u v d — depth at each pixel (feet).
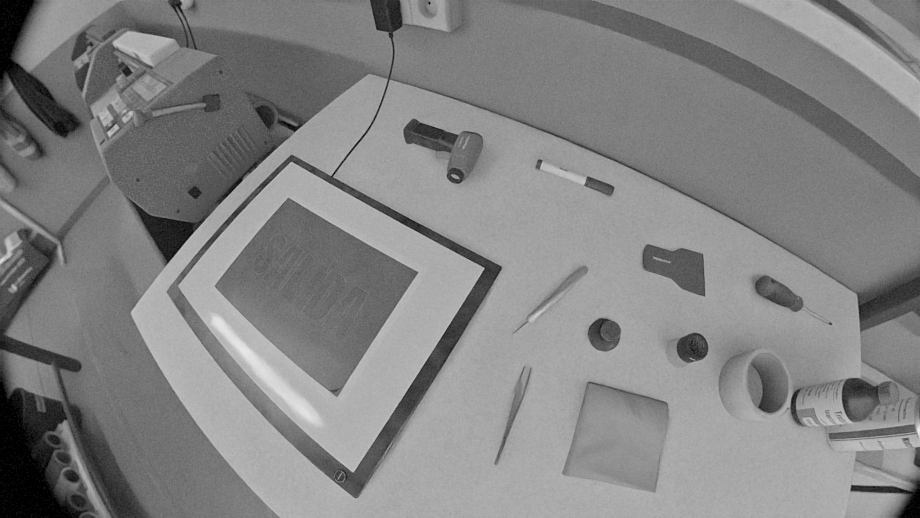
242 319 1.190
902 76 0.260
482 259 1.374
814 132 0.968
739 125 1.190
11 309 3.298
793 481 0.808
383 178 1.649
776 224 1.417
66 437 2.027
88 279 4.158
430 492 0.911
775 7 0.351
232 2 2.325
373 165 1.700
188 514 2.443
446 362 1.168
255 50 2.864
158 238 2.313
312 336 1.172
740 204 1.488
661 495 0.874
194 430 3.099
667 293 1.313
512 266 1.386
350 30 2.001
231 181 1.779
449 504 0.890
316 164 1.712
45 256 4.227
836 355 1.081
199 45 3.546
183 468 2.779
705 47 1.038
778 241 1.481
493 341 1.214
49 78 3.206
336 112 1.969
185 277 1.282
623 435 0.989
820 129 0.940
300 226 1.451
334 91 2.757
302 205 1.520
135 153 1.117
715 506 0.820
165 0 2.941
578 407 1.074
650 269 1.354
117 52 1.874
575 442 0.995
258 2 2.167
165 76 1.268
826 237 1.242
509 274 1.366
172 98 1.194
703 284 1.322
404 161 1.713
